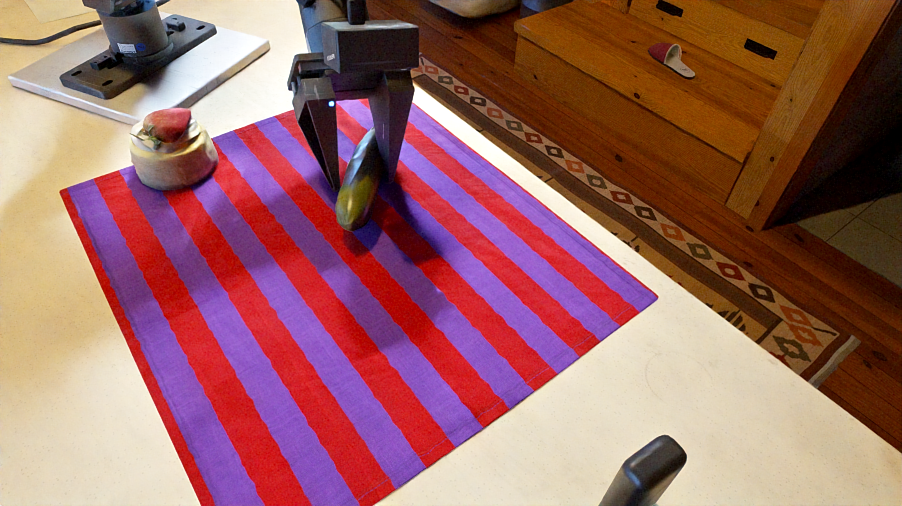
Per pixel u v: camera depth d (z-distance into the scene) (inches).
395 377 17.13
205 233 20.96
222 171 23.42
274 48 30.63
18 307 18.47
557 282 19.91
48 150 24.04
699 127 74.20
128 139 24.74
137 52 27.08
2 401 16.22
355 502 14.61
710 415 16.66
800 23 75.15
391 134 21.14
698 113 76.05
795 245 72.41
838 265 70.26
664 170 82.05
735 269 68.85
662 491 11.74
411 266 20.20
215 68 27.97
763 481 15.37
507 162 24.52
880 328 63.80
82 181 22.77
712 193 77.58
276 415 16.17
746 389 17.29
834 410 16.90
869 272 69.62
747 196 74.00
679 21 89.28
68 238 20.62
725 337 18.59
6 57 29.08
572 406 16.71
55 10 32.74
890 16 53.98
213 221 21.41
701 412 16.71
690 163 78.36
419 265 20.24
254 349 17.64
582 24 93.03
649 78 81.90
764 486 15.28
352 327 18.32
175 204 21.98
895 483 15.45
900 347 62.11
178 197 22.25
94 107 25.63
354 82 20.73
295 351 17.63
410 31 17.55
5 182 22.58
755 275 68.35
